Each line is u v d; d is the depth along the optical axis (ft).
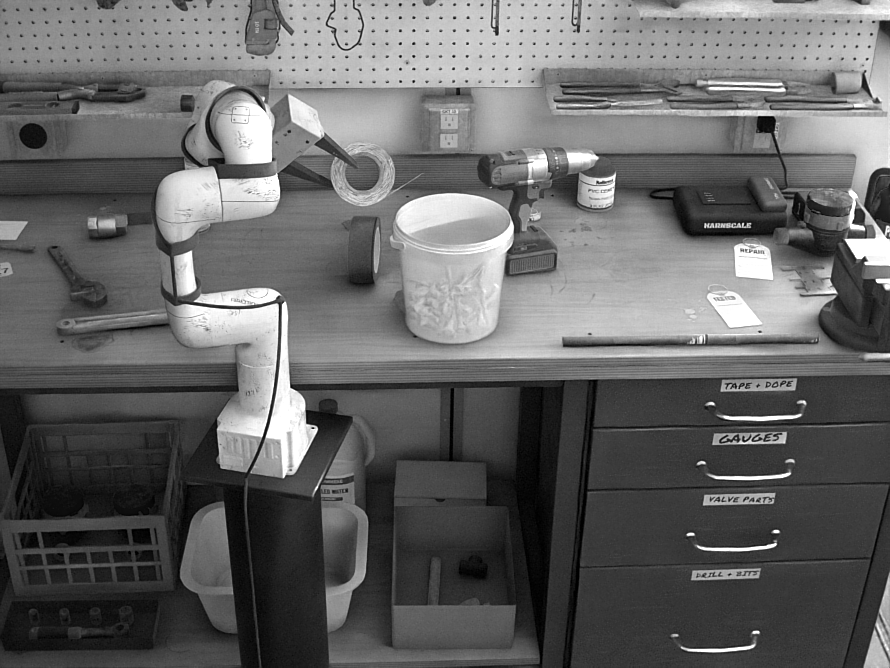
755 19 8.130
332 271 7.713
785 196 8.640
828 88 8.337
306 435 6.851
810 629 8.295
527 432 9.550
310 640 7.394
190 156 6.548
